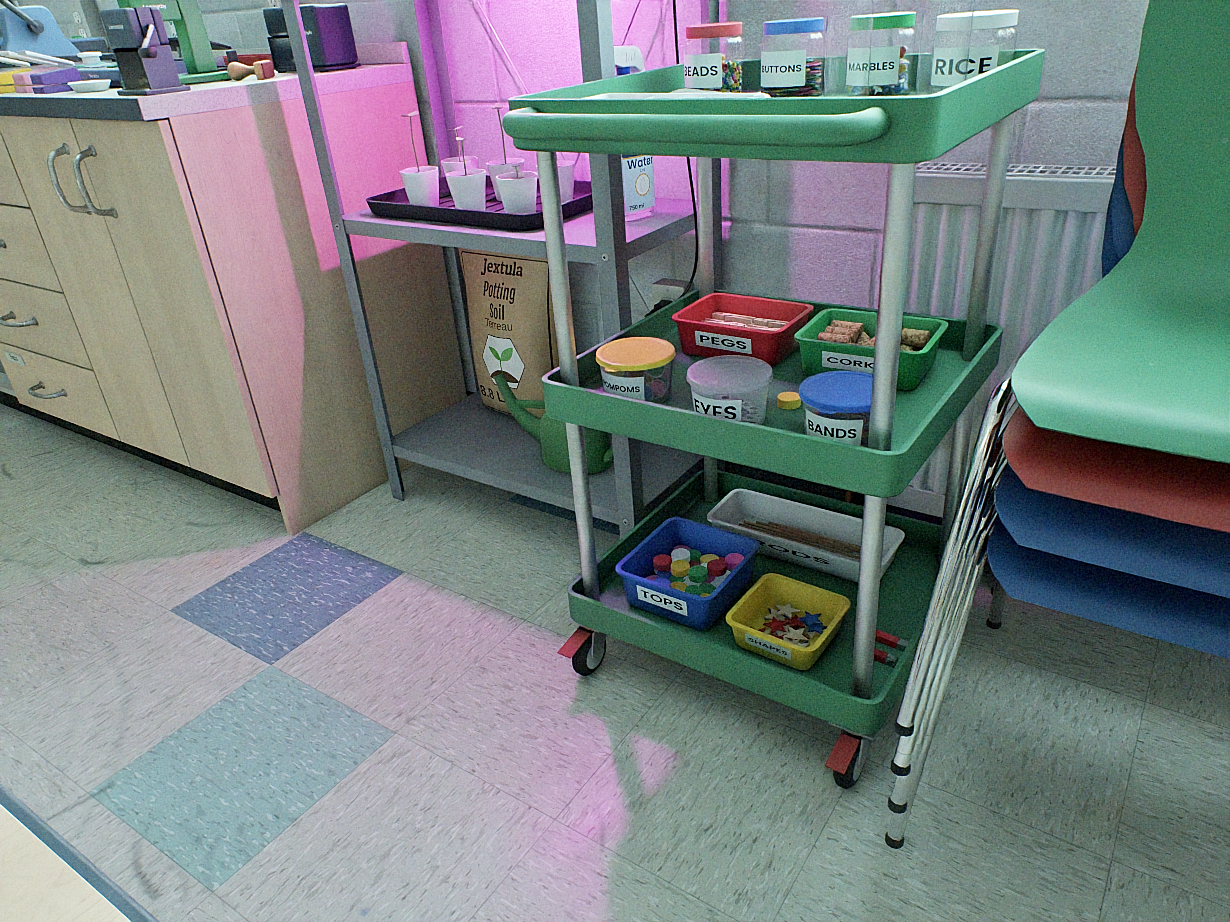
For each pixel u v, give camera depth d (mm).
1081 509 871
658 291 1705
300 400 1789
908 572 1404
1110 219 1073
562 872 1091
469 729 1316
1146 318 981
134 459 2231
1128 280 1026
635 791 1193
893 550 1375
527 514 1857
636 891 1061
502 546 1753
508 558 1714
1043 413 795
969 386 1127
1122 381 821
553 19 1630
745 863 1084
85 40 2101
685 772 1215
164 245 1602
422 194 1639
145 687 1455
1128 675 1324
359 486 1967
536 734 1297
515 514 1860
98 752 1332
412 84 1854
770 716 1297
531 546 1746
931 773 1186
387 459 1909
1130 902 1011
